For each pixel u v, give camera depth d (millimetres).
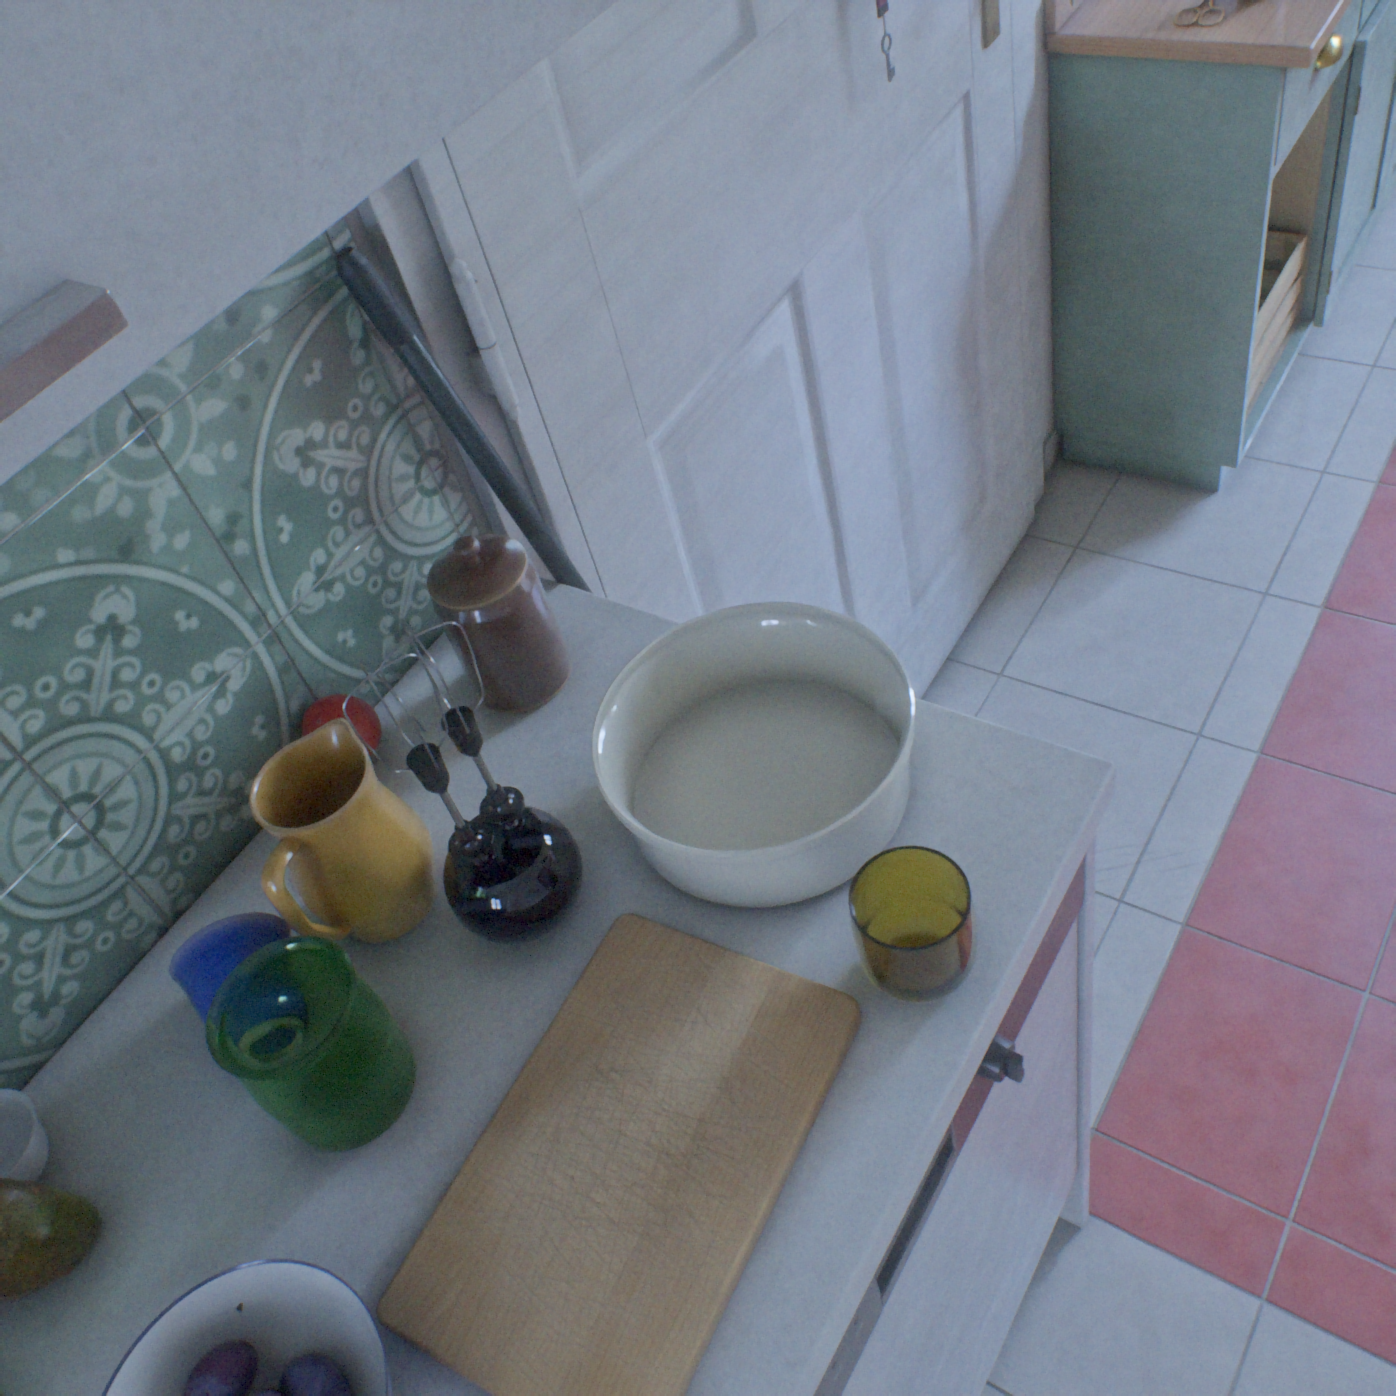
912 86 1607
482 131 1044
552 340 1183
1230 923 1845
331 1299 770
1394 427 2443
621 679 1013
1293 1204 1588
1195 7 1922
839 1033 852
